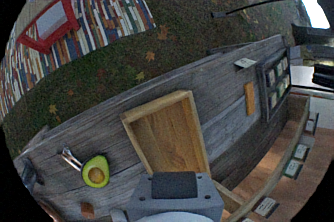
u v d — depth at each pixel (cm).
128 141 31.1
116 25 92.5
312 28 44.5
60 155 22.0
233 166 50.7
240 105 46.8
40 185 18.2
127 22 95.7
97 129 27.7
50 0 26.7
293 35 276.7
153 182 12.4
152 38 106.1
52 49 71.7
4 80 40.6
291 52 168.3
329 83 44.4
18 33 20.3
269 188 35.1
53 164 22.2
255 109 52.0
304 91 108.6
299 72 111.3
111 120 29.0
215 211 9.2
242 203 30.0
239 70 44.8
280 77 61.6
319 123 62.5
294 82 124.8
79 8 75.9
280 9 234.7
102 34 89.0
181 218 7.3
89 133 26.9
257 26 169.2
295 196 30.2
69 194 23.7
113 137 29.5
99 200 28.1
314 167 34.7
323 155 34.0
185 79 35.8
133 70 102.8
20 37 23.6
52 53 72.3
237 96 45.4
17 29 18.9
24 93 61.2
